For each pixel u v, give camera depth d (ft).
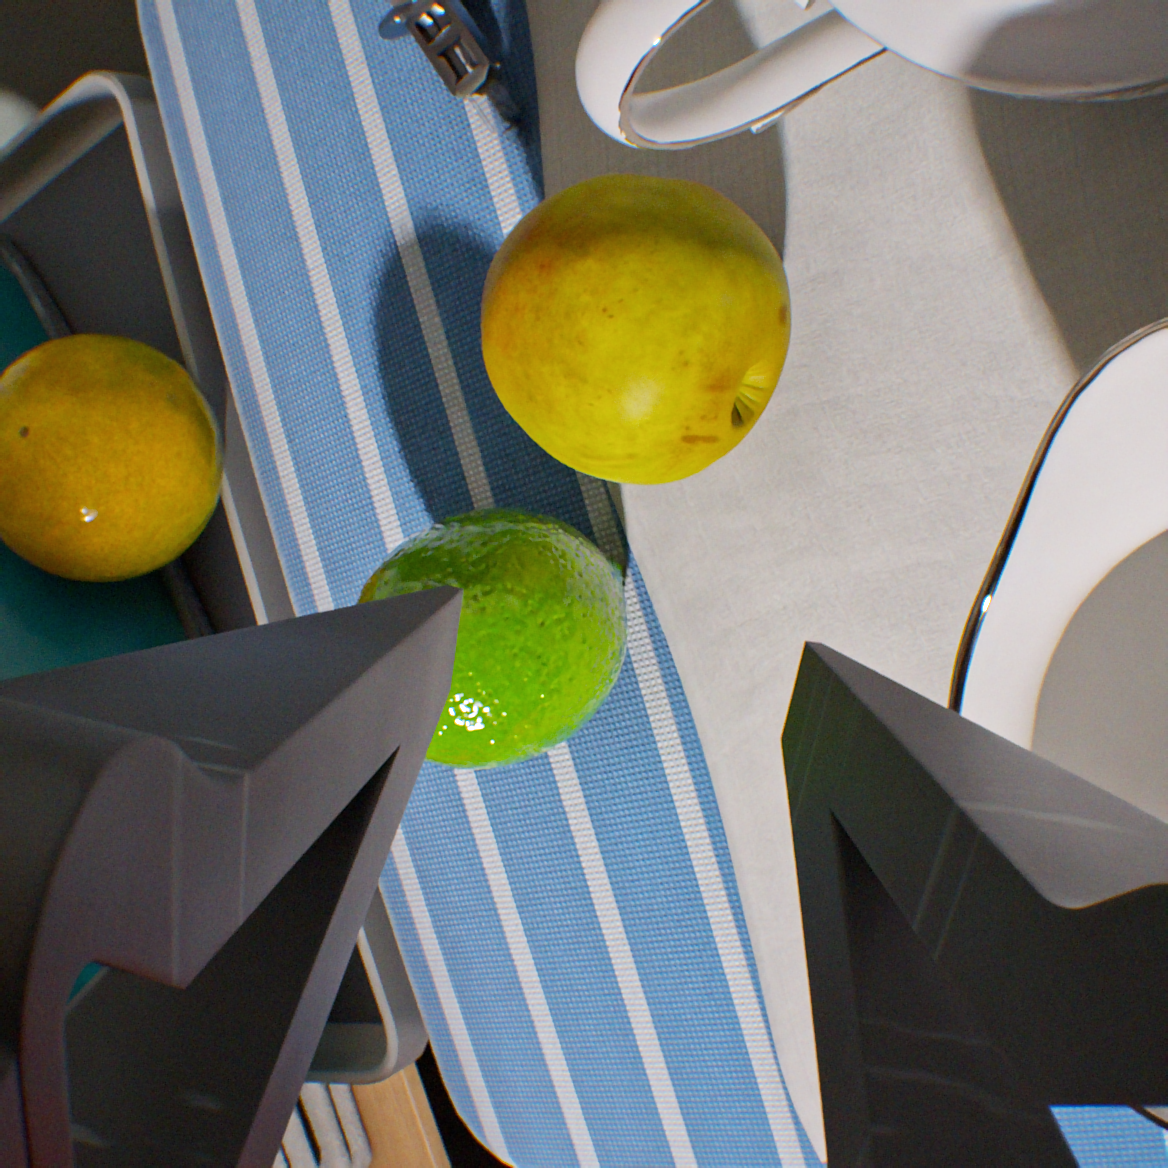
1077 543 0.468
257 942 0.302
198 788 0.203
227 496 1.219
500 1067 1.138
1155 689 0.690
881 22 0.559
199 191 1.168
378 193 1.051
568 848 1.053
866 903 0.330
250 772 0.228
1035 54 0.522
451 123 0.999
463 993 1.147
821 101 0.829
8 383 1.101
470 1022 1.149
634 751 1.002
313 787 0.271
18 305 1.357
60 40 2.056
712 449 0.800
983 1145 0.285
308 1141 3.069
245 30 1.106
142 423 1.103
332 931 0.312
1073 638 0.651
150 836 0.187
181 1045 0.280
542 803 1.060
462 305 1.022
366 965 1.221
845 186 0.827
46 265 1.389
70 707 0.240
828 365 0.861
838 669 0.366
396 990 1.231
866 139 0.815
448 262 1.023
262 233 1.131
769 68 0.633
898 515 0.852
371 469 1.103
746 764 0.943
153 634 1.275
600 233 0.747
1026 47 0.521
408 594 0.375
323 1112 3.144
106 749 0.170
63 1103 0.169
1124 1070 0.188
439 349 1.042
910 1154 0.281
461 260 1.016
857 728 0.337
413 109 1.017
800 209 0.849
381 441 1.091
